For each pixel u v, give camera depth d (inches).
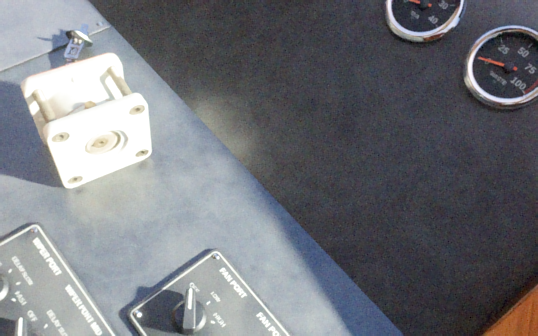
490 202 13.33
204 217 14.84
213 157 16.09
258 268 14.20
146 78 17.52
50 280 12.96
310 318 13.62
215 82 16.82
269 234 14.85
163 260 13.89
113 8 18.78
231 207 15.17
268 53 16.22
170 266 13.83
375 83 14.82
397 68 14.63
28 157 15.05
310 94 15.53
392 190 14.30
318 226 14.98
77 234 13.93
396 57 14.68
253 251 14.47
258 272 14.13
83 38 17.35
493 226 13.24
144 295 13.27
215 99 16.75
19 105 16.06
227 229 14.73
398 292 13.94
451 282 13.47
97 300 13.01
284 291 13.93
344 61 15.25
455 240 13.55
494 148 13.44
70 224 14.06
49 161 15.08
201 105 16.92
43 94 13.37
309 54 15.69
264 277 14.07
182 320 12.28
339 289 14.22
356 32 15.21
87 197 14.61
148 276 13.58
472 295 13.25
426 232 13.84
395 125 14.47
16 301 12.54
